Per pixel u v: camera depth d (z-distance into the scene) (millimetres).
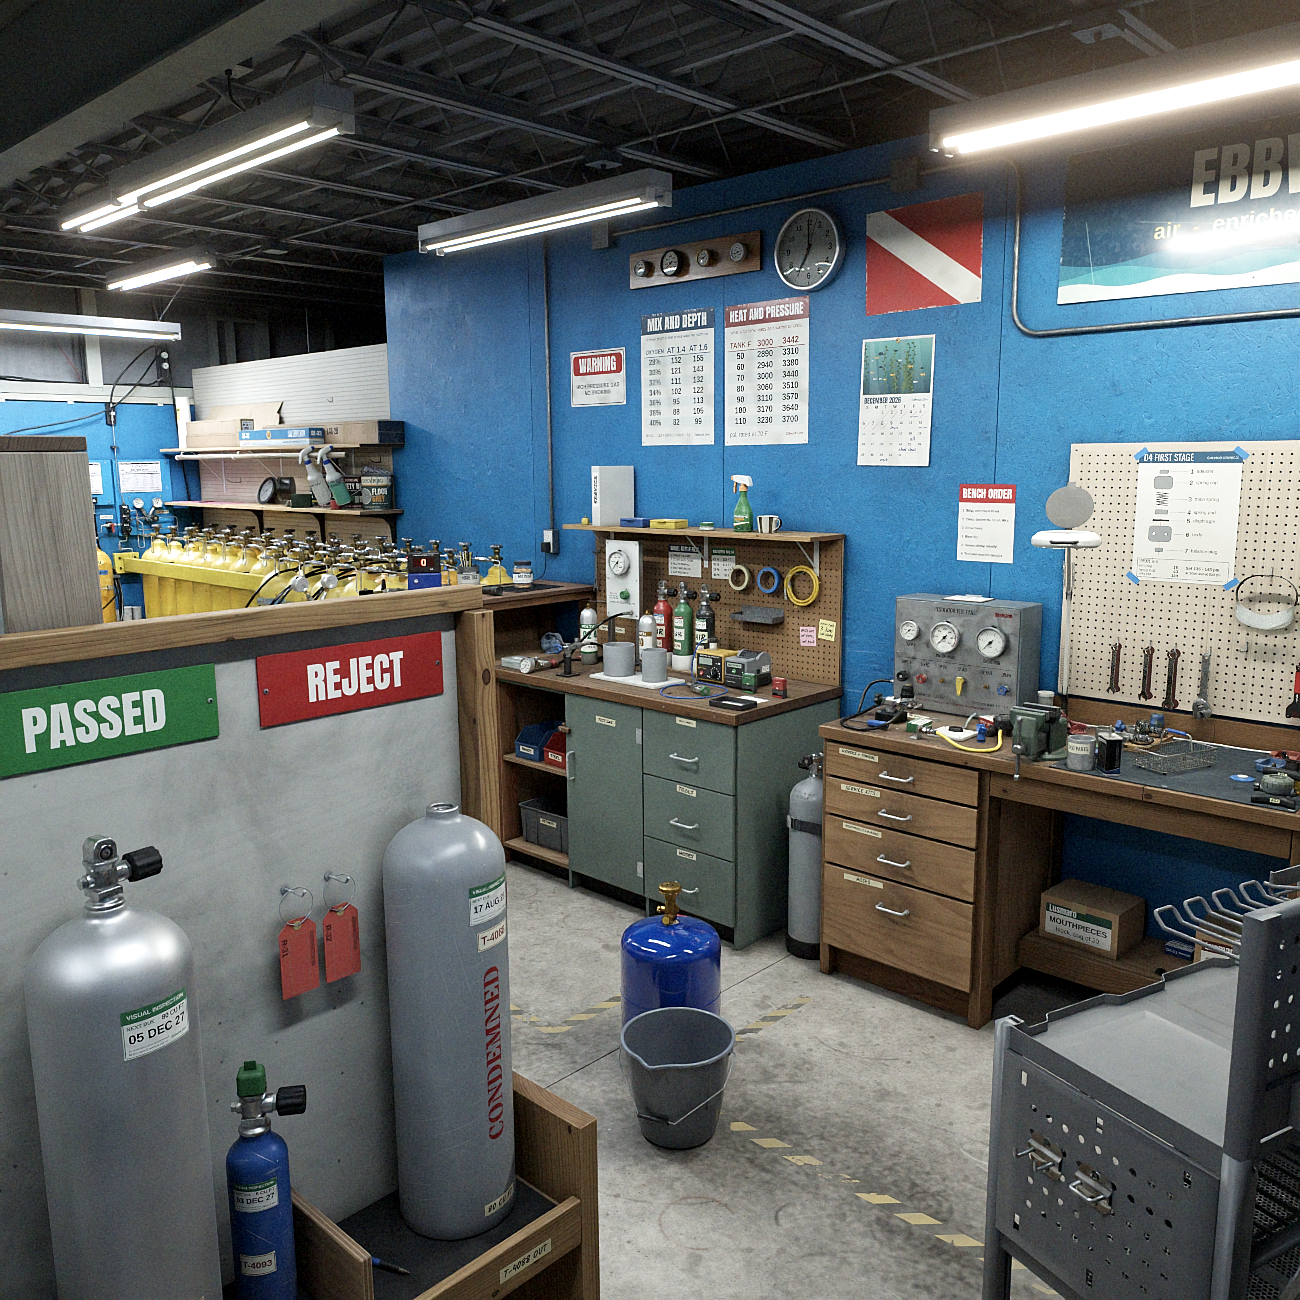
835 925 3837
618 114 4805
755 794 4080
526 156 5344
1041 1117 1748
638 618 4863
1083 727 3634
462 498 5934
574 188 3678
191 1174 1347
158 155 3211
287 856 1613
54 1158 1286
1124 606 3587
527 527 5601
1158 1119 1570
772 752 4128
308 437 6414
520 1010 3680
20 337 7218
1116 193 3461
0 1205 1378
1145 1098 1662
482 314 5626
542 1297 1861
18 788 1340
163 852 1479
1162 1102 1652
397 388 6210
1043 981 3850
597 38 3862
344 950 1667
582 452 5257
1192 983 2010
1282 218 3164
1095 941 3558
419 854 1614
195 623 1449
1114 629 3619
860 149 4053
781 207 4318
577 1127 1736
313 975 1633
